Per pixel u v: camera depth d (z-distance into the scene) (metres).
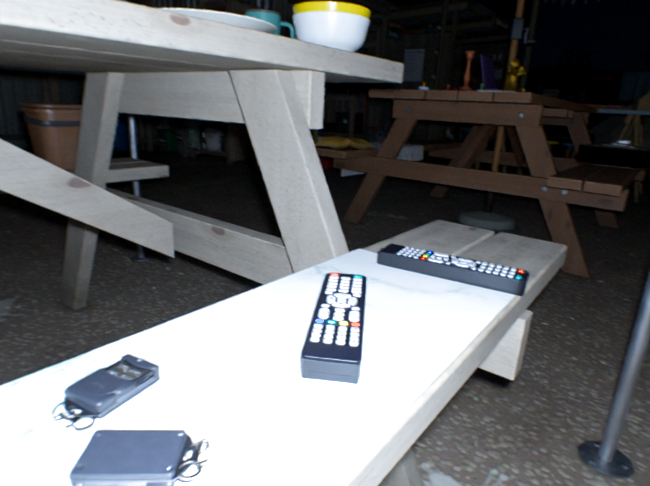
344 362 0.338
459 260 0.583
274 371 0.356
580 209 3.357
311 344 0.359
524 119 1.895
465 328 0.444
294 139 0.684
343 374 0.340
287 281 0.540
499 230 2.586
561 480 0.823
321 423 0.300
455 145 3.307
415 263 0.582
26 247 1.918
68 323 1.300
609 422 0.852
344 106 6.832
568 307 1.590
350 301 0.439
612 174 1.840
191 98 0.878
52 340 1.205
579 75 9.887
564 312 1.547
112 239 2.086
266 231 2.347
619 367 1.215
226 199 3.067
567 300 1.651
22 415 0.292
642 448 0.914
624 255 2.249
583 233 2.646
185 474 0.253
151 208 1.052
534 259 0.677
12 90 4.957
